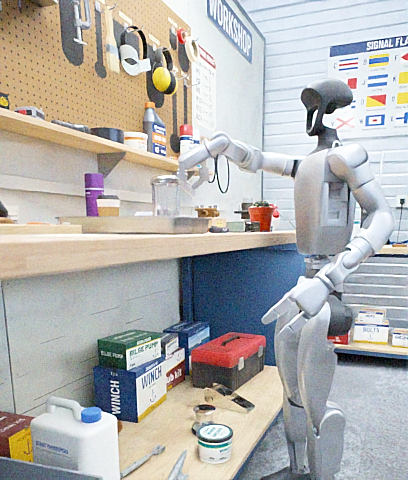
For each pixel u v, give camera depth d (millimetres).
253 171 1314
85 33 1554
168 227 810
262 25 3431
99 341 1624
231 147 1167
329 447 1265
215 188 2764
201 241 865
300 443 1527
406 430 1987
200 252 864
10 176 1308
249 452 1417
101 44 1636
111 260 601
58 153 1510
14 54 1288
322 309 1182
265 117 3556
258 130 3447
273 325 2278
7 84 1274
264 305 2276
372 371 2808
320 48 3314
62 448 1016
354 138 3343
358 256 1081
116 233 849
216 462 1329
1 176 1279
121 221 835
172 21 2089
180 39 2075
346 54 3249
